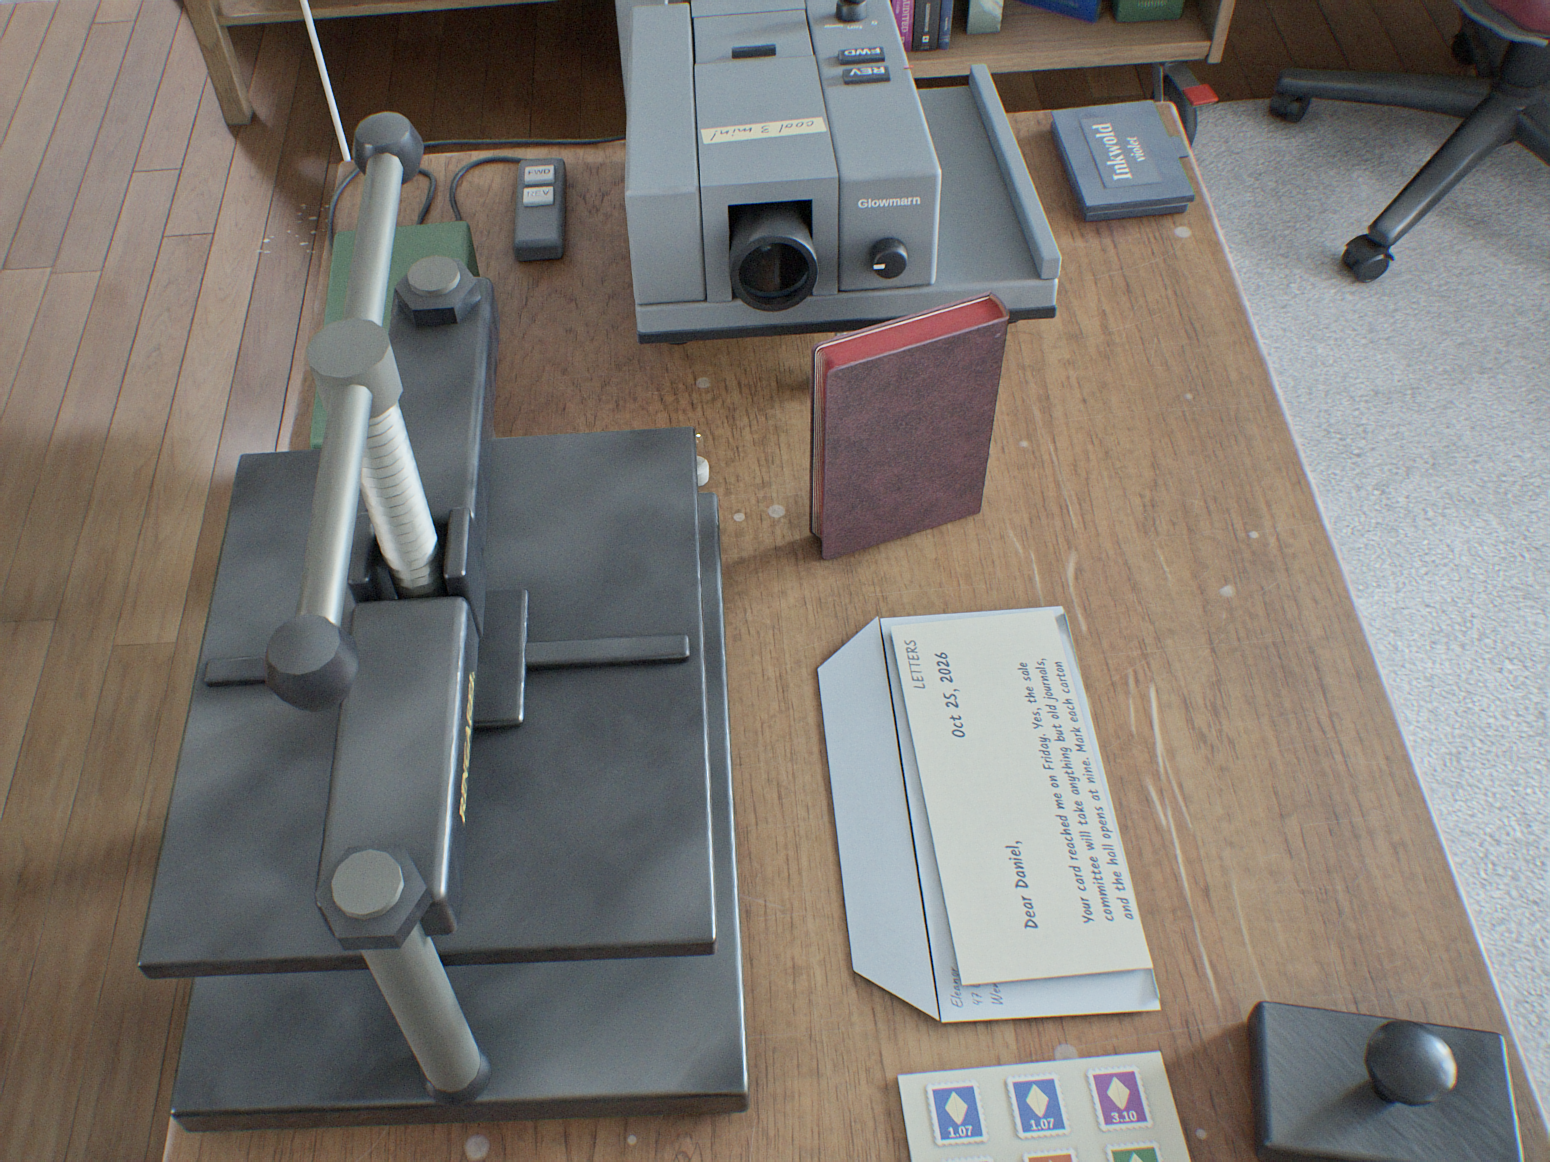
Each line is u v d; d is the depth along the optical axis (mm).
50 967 1679
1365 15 2552
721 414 1009
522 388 1038
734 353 1042
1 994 1663
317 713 730
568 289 1095
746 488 968
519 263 1116
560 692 726
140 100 2675
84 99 2690
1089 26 2264
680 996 725
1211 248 1069
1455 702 1738
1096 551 916
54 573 2025
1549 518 1885
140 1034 1623
